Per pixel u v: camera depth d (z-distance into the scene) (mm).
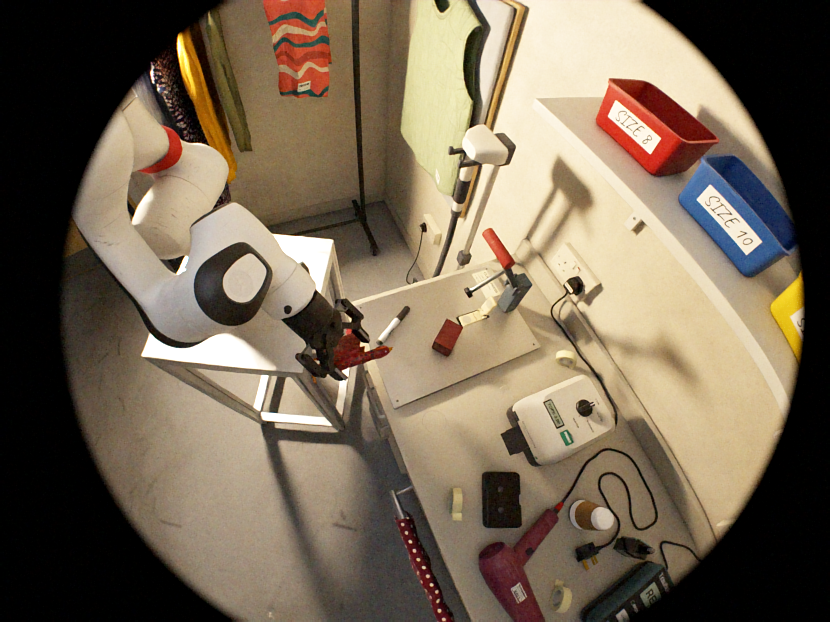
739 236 349
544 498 714
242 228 408
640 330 738
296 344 789
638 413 783
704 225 389
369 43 1443
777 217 360
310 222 2187
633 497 733
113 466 1289
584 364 902
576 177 774
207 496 1325
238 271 374
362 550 1317
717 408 598
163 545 1172
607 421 683
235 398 1172
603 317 836
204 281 343
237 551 1236
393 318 879
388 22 1390
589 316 882
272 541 1281
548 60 718
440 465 726
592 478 748
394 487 1466
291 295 467
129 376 1522
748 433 537
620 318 784
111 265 343
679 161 416
